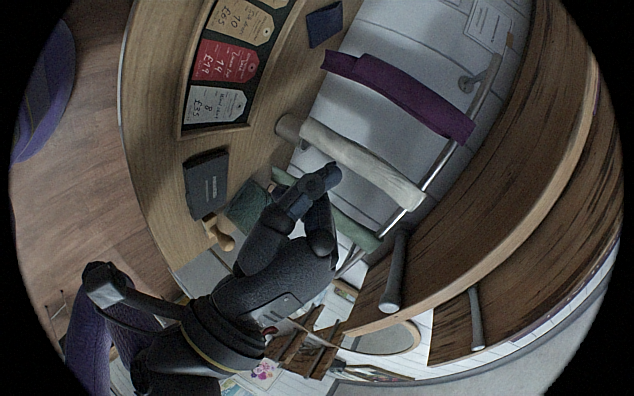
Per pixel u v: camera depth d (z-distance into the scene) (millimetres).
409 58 259
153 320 84
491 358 331
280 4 133
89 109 260
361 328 271
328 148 261
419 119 206
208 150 215
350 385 1349
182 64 107
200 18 81
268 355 1073
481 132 241
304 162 466
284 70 239
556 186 58
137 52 61
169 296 1535
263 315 85
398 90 188
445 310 374
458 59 208
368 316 277
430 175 213
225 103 187
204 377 52
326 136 256
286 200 104
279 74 237
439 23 189
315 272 97
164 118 129
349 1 208
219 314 75
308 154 452
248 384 1209
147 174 141
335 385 1506
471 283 141
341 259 535
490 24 121
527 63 97
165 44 80
